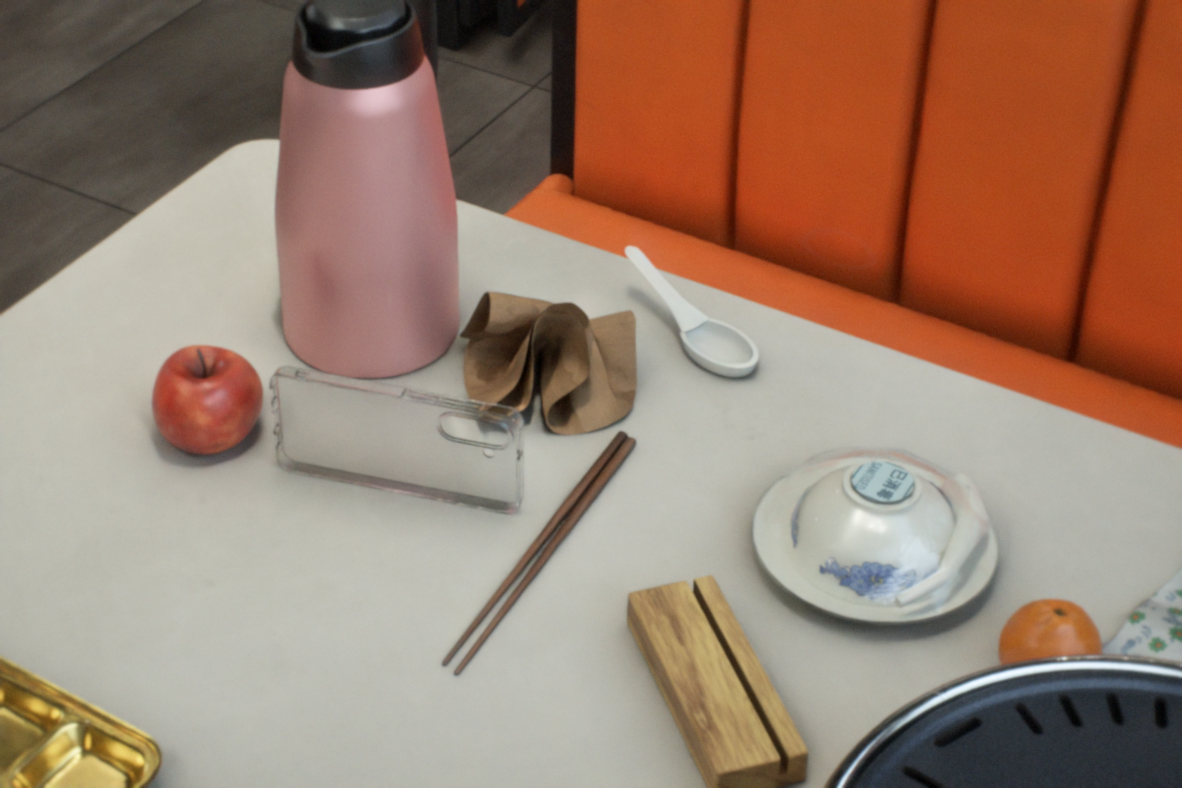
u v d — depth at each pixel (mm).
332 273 1408
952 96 1925
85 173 3040
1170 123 1828
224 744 1197
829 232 2080
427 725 1212
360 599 1292
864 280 2102
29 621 1270
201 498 1361
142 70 3274
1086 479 1398
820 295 2068
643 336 1510
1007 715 1086
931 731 1074
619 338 1467
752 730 1181
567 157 2249
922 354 1988
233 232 1600
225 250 1581
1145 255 1909
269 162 1679
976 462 1409
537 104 3223
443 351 1482
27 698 1204
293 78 1362
